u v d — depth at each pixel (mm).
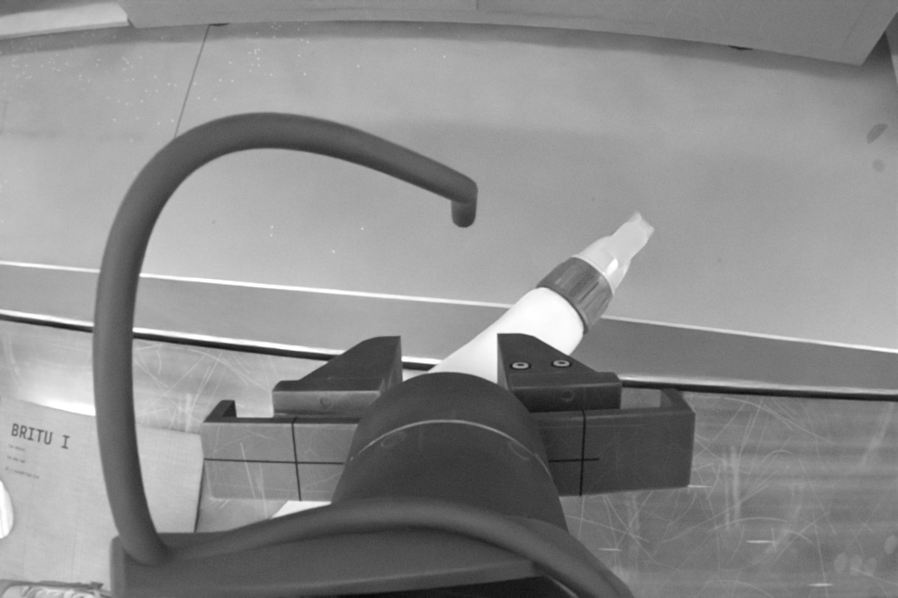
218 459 211
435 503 114
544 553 110
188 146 91
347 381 227
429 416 172
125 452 86
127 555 90
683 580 565
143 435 637
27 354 677
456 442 156
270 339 638
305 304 504
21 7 1771
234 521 611
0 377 672
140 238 87
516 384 219
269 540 101
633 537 581
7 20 1773
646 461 210
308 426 208
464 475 140
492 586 117
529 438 181
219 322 596
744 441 596
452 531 113
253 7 1645
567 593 118
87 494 623
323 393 217
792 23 1451
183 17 1702
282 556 99
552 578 110
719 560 567
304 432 208
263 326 589
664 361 556
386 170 119
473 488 136
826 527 564
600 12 1544
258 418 212
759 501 579
